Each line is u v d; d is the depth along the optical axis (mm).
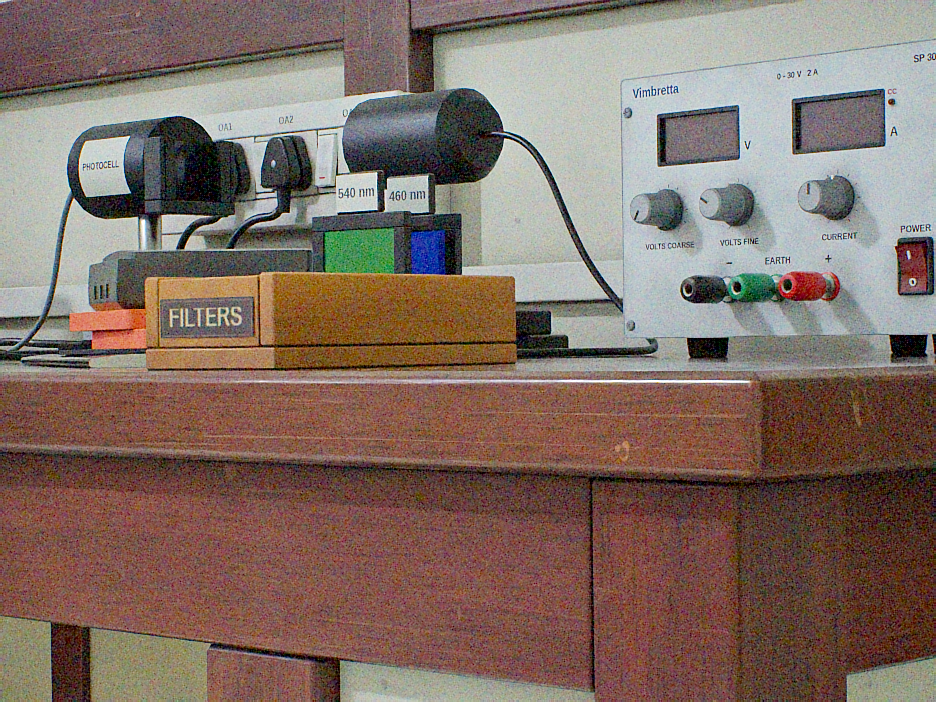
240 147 1720
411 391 701
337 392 724
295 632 766
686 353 1313
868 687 717
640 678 658
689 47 1491
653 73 1513
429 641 721
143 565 823
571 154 1564
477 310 872
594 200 1550
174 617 811
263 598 777
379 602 737
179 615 809
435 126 1333
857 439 641
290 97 1766
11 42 1987
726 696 636
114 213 1574
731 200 997
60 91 1975
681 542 647
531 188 1591
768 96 996
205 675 1782
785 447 617
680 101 1035
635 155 1056
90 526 845
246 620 783
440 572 717
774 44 1443
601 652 668
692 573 644
